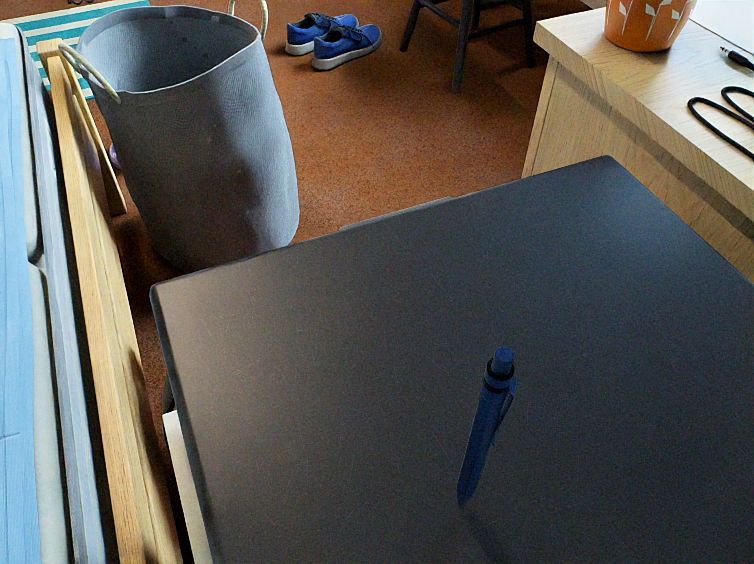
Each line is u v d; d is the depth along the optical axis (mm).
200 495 334
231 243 1336
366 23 2252
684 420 363
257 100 1172
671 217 481
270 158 1263
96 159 1330
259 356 392
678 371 386
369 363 389
